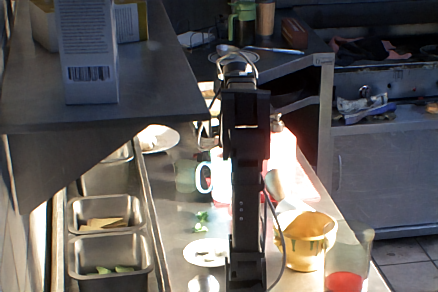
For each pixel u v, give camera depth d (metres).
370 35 3.966
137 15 1.295
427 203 3.776
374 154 3.595
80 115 1.030
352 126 3.454
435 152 3.652
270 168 2.165
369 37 3.688
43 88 1.117
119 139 1.148
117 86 1.058
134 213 1.843
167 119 1.036
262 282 1.638
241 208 1.531
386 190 3.697
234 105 1.504
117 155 2.155
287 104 3.245
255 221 1.551
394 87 3.673
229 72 1.685
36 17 1.275
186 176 2.247
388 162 3.629
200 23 3.530
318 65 3.273
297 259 1.793
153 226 1.720
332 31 3.918
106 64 1.041
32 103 1.066
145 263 1.623
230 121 1.453
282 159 2.163
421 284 3.492
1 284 0.939
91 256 1.685
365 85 3.636
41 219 1.636
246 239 1.573
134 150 2.145
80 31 1.016
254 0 3.441
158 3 1.534
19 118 1.019
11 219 1.106
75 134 1.131
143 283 1.578
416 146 3.617
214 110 2.663
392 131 3.504
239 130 1.463
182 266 1.836
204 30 3.528
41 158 1.138
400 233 3.791
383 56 3.649
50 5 1.267
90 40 1.023
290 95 3.206
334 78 3.573
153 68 1.196
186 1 3.427
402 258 3.679
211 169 2.075
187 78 1.158
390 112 3.570
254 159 1.475
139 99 1.082
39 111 1.041
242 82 1.594
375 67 3.628
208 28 3.557
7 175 1.110
